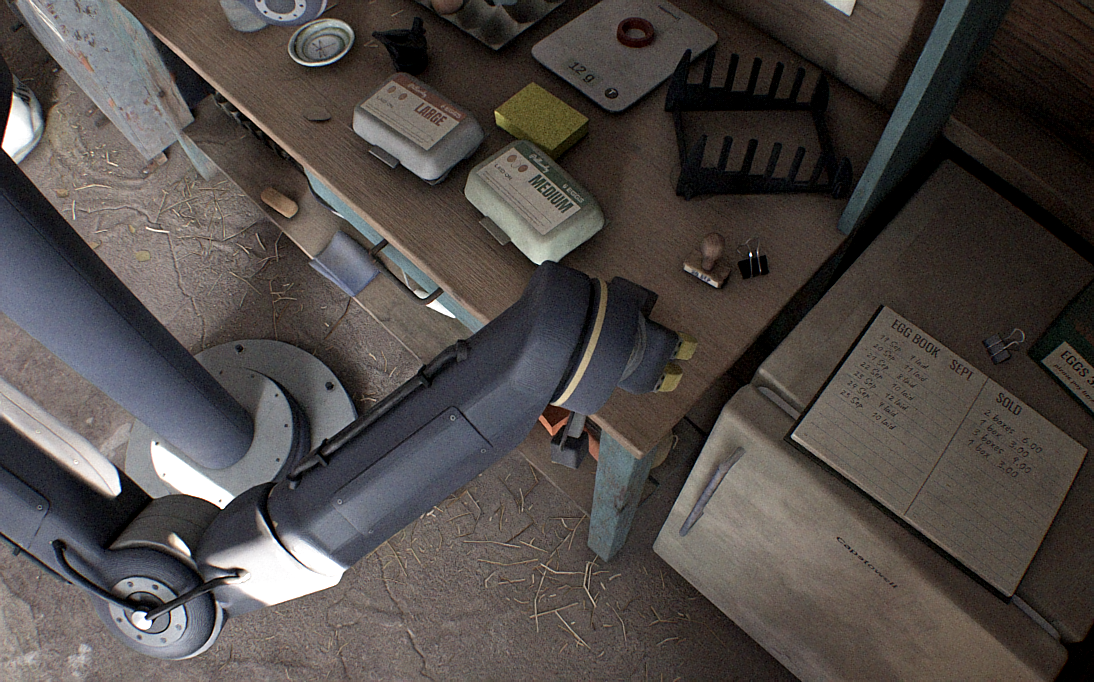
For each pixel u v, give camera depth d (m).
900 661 0.994
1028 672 0.741
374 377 1.805
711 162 1.004
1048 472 0.805
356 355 1.829
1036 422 0.830
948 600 0.775
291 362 1.774
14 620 1.569
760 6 1.074
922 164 1.194
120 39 1.589
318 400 1.733
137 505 0.566
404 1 1.147
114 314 1.071
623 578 1.605
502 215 0.903
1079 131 0.934
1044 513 0.786
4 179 0.811
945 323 0.901
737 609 1.425
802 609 1.146
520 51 1.094
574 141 1.008
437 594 1.598
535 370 0.488
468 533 1.648
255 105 1.067
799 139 1.019
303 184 1.783
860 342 0.877
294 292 1.904
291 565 0.521
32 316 0.956
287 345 1.792
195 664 1.537
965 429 0.829
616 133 1.027
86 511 0.514
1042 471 0.806
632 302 0.506
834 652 1.179
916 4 0.884
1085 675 0.951
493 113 1.046
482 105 1.052
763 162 1.003
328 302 1.890
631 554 1.625
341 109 1.057
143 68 1.666
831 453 0.823
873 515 0.812
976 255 0.941
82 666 1.530
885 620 0.935
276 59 1.104
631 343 0.491
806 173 0.995
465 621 1.574
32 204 0.868
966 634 0.791
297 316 1.876
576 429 0.626
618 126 1.032
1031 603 0.771
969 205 0.973
